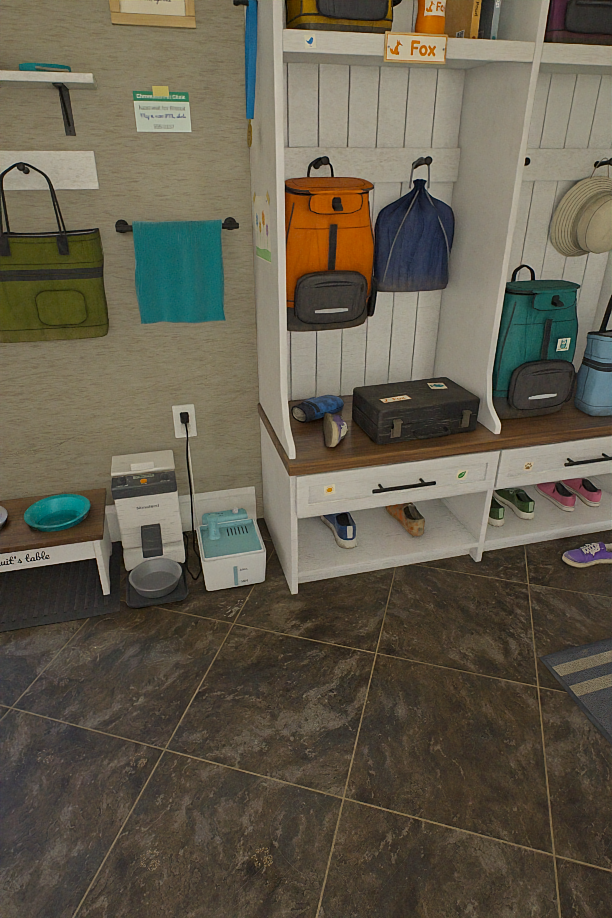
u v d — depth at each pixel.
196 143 1.560
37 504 1.756
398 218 1.687
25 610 1.693
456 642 1.596
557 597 1.760
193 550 1.969
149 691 1.449
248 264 1.734
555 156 1.794
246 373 1.884
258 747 1.312
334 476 1.595
